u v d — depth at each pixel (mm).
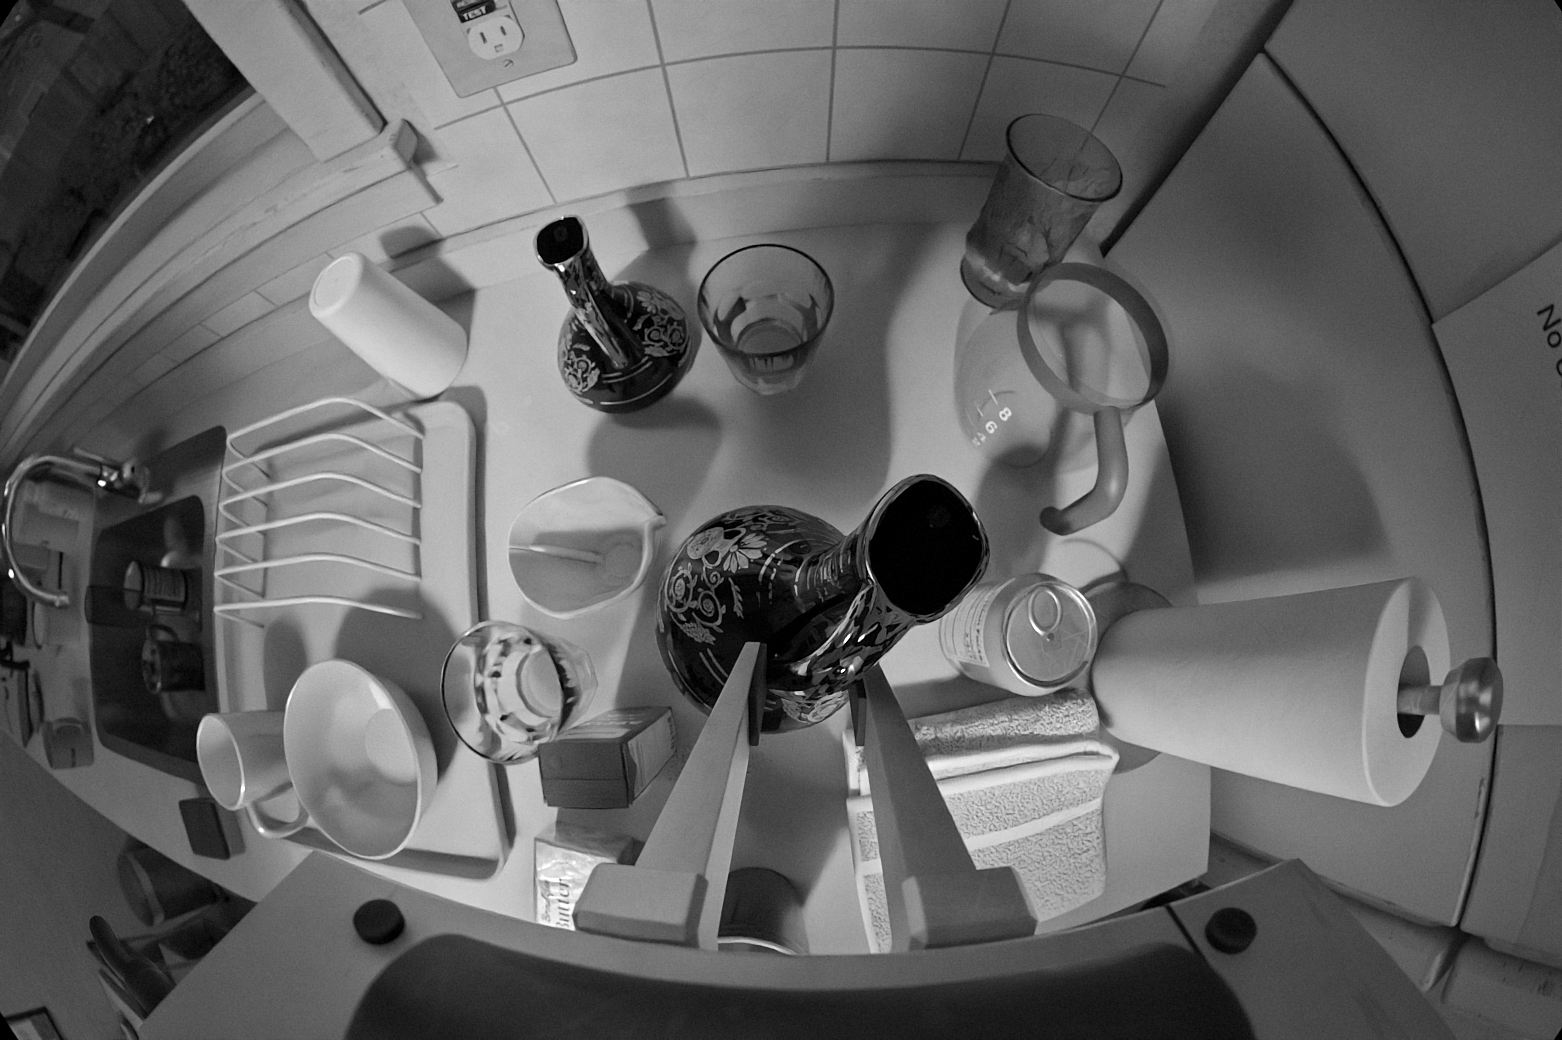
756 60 265
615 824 340
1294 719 157
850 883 331
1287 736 160
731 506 381
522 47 218
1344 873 190
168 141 1732
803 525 218
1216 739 210
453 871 317
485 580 373
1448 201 99
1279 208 229
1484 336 103
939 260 417
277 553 375
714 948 61
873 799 100
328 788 300
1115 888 321
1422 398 157
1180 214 330
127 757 328
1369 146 137
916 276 414
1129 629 318
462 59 212
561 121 285
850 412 392
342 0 138
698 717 354
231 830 314
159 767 329
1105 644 335
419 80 215
